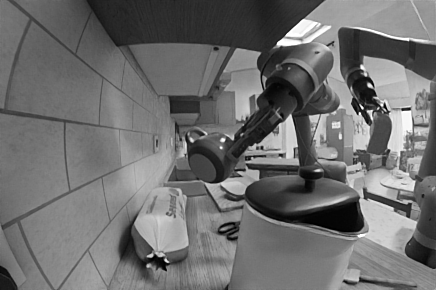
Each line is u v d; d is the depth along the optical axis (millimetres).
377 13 1025
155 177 734
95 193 206
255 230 108
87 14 124
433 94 175
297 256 80
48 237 75
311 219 178
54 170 113
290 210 93
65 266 81
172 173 1121
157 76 567
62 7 69
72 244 112
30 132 74
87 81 181
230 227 398
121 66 309
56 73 104
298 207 95
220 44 307
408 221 285
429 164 202
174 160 1870
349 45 341
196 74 584
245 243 117
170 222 252
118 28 199
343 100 4298
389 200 550
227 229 389
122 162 344
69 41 111
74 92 151
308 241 78
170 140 1510
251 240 109
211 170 259
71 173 148
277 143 3610
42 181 89
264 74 420
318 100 520
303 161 823
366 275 133
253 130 229
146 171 573
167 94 834
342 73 444
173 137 1852
